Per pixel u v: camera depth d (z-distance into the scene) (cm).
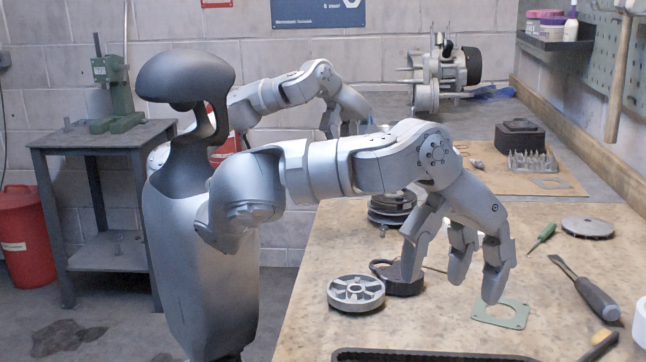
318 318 85.4
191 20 251.7
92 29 258.5
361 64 249.4
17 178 290.1
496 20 237.0
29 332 242.8
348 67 250.5
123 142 229.7
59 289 276.4
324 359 76.2
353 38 246.0
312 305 88.8
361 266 100.2
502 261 60.2
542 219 116.2
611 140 119.7
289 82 97.9
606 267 96.7
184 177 80.9
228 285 82.9
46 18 259.4
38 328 245.4
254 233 82.8
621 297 87.8
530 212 119.7
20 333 242.3
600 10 124.7
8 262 272.5
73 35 261.2
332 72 101.3
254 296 86.8
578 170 143.4
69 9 257.2
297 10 244.4
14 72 270.3
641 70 115.3
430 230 57.7
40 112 275.9
